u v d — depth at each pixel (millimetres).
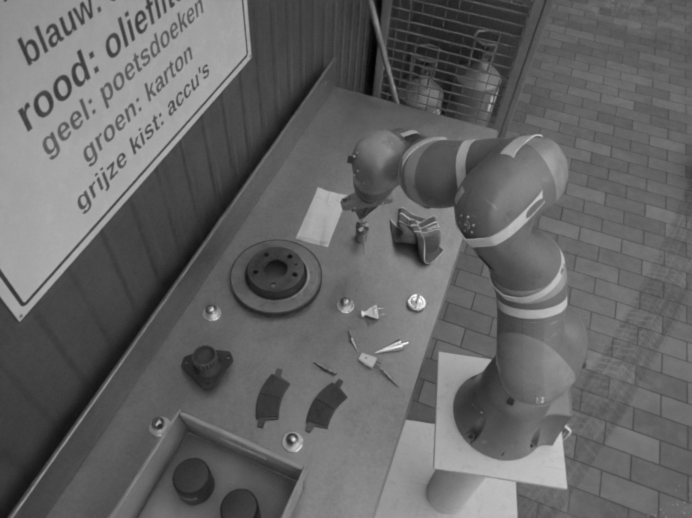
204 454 1271
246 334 1475
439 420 1484
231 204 1592
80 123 975
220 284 1568
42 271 1001
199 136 1392
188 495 1147
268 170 1772
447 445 1444
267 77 1667
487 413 1364
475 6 2937
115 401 1305
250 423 1329
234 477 1244
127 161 1137
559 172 935
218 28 1309
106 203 1114
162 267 1422
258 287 1511
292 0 1665
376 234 1711
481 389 1370
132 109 1099
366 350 1464
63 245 1032
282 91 1812
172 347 1440
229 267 1606
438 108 2746
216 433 1201
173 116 1245
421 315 1540
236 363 1422
